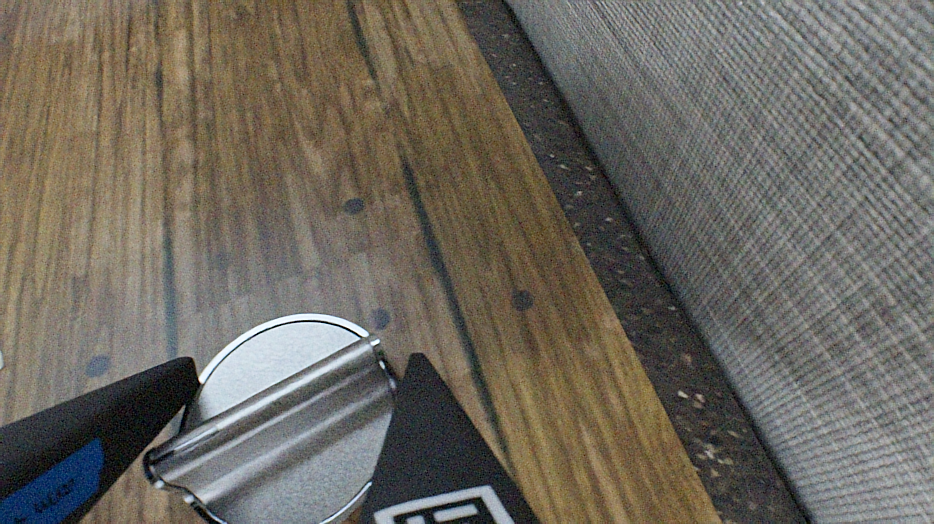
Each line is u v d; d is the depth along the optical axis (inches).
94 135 7.61
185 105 7.80
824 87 3.33
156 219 6.81
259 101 7.76
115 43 8.60
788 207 3.96
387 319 5.95
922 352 3.24
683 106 4.87
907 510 3.76
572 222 6.48
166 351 5.91
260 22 8.65
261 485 4.67
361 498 4.57
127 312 6.18
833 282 3.76
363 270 6.27
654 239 6.29
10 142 7.64
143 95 7.96
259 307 6.11
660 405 5.32
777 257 4.26
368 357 4.62
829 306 3.87
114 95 8.00
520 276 6.11
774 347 4.67
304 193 6.88
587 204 6.60
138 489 5.21
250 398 4.54
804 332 4.23
